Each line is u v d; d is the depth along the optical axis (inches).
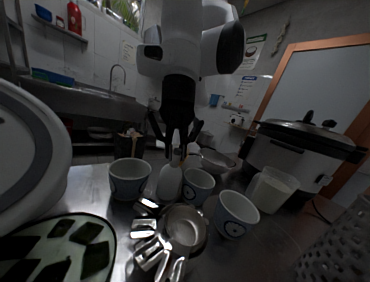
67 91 48.22
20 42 49.75
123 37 68.92
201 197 10.24
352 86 42.00
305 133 14.64
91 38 61.48
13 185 2.43
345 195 47.15
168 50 7.93
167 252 5.11
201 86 27.66
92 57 64.56
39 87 43.56
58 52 56.86
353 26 45.17
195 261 5.55
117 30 66.18
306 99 50.70
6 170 2.45
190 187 10.05
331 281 5.93
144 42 75.33
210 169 16.62
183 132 9.87
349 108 42.56
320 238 7.33
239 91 78.05
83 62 63.27
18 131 2.72
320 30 51.41
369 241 5.21
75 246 3.66
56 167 2.97
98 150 72.18
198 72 9.19
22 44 49.66
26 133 2.80
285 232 11.27
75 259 3.41
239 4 69.29
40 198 2.64
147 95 91.24
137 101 88.54
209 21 14.45
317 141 14.83
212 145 95.25
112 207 8.56
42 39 52.69
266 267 7.84
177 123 9.78
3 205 2.28
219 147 90.37
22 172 2.59
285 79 55.82
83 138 64.83
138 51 7.42
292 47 53.29
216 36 9.93
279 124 16.84
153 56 7.75
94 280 3.15
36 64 54.44
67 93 48.61
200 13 8.55
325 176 15.11
